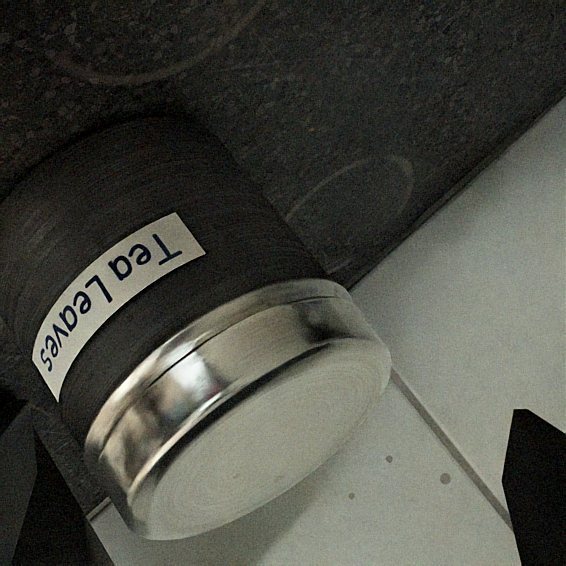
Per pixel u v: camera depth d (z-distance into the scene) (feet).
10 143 1.046
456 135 1.529
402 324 1.641
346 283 1.717
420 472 1.578
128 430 0.976
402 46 1.294
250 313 0.987
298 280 1.024
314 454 1.159
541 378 1.536
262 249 1.040
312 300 1.013
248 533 1.668
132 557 1.742
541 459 0.367
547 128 1.616
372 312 1.666
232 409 0.953
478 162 1.628
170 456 0.959
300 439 1.100
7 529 0.378
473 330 1.593
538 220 1.590
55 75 1.013
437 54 1.349
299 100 1.259
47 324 1.045
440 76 1.391
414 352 1.623
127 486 0.986
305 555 1.622
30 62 0.984
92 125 1.093
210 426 0.953
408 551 1.558
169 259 1.007
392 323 1.648
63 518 1.248
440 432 1.579
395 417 1.612
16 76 0.987
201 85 1.141
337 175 1.429
